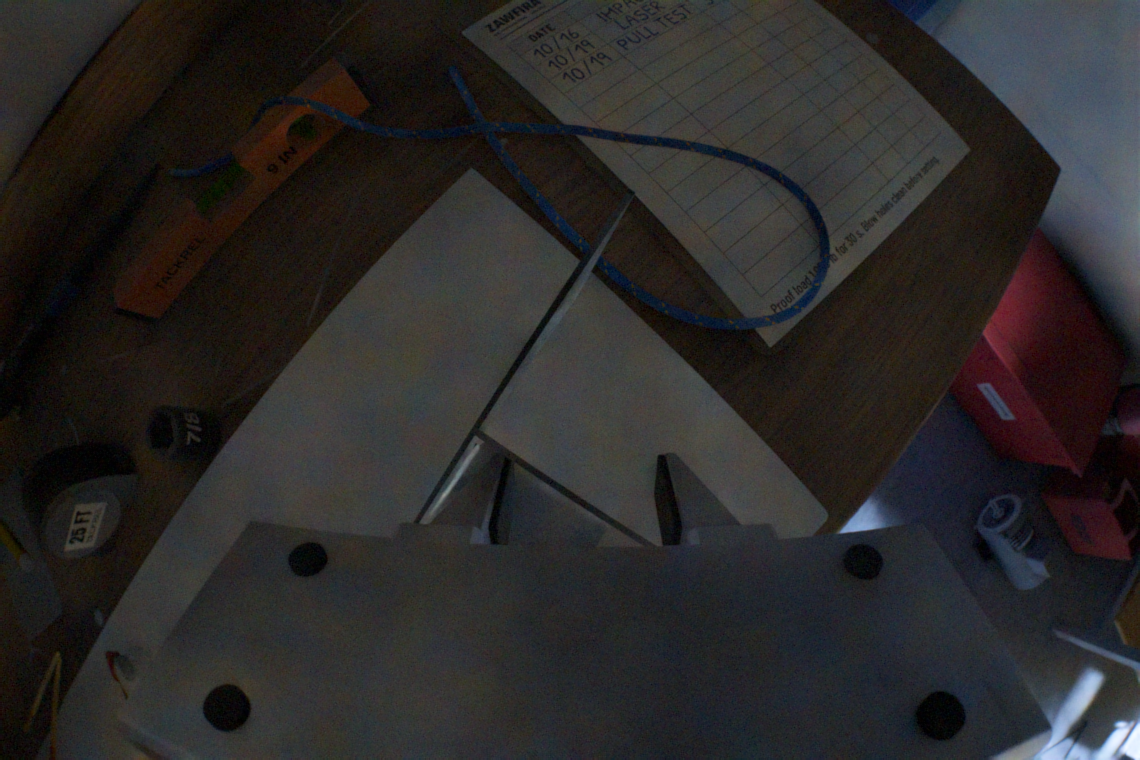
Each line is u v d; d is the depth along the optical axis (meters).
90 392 0.279
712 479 0.227
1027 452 0.879
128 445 0.267
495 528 0.100
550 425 0.238
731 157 0.238
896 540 0.062
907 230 0.233
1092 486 0.791
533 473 0.098
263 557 0.064
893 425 0.221
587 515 0.156
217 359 0.266
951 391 1.046
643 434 0.233
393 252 0.259
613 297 0.243
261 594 0.057
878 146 0.235
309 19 0.300
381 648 0.051
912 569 0.057
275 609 0.055
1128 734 0.733
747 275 0.233
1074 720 0.820
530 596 0.060
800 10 0.252
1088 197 0.636
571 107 0.256
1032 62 0.562
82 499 0.214
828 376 0.228
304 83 0.240
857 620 0.051
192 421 0.235
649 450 0.232
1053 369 0.747
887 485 1.052
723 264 0.235
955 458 1.035
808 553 0.063
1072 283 0.763
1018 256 0.222
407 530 0.089
